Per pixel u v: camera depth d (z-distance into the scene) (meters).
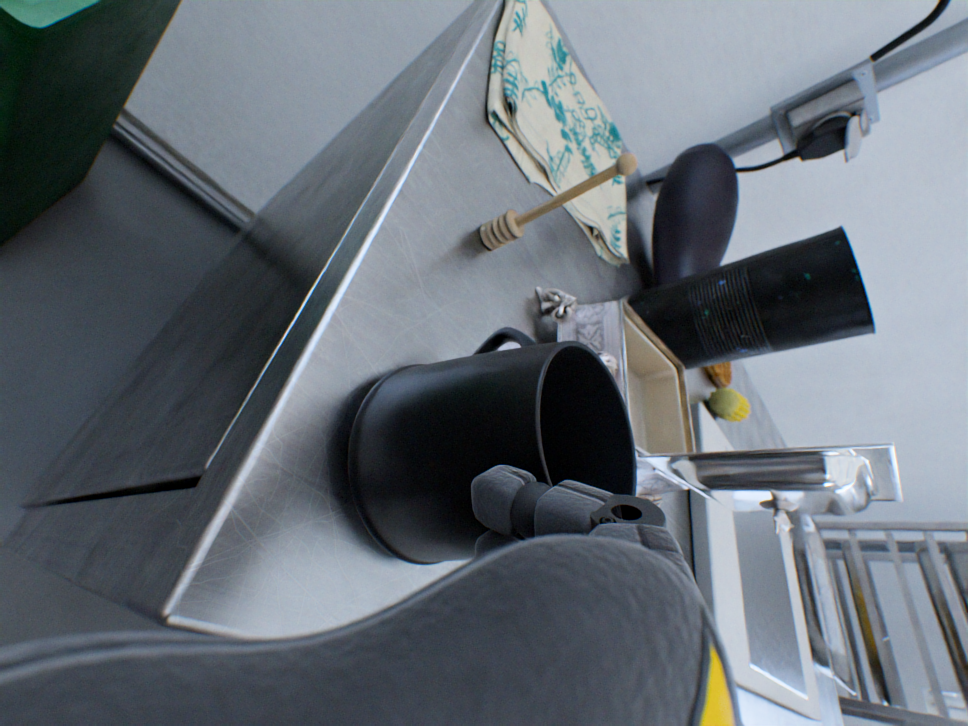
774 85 0.641
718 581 0.462
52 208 0.839
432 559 0.183
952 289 0.861
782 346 0.412
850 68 0.566
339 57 0.746
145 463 0.257
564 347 0.161
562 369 0.194
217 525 0.147
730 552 0.519
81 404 0.804
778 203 0.785
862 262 0.853
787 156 0.605
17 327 0.764
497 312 0.303
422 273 0.254
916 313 0.924
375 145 0.397
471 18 0.482
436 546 0.167
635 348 0.372
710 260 0.559
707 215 0.560
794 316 0.386
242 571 0.149
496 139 0.361
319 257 0.275
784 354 1.103
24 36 0.372
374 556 0.188
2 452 0.717
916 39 0.568
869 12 0.558
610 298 0.473
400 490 0.163
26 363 0.762
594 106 0.541
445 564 0.216
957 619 1.316
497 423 0.142
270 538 0.158
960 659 1.289
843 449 0.204
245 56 0.778
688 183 0.576
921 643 1.334
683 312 0.439
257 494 0.159
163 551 0.158
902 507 1.578
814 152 0.587
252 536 0.154
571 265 0.416
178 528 0.161
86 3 0.394
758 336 0.409
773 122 0.645
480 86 0.362
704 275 0.445
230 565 0.147
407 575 0.198
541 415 0.218
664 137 0.732
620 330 0.309
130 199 0.942
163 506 0.197
